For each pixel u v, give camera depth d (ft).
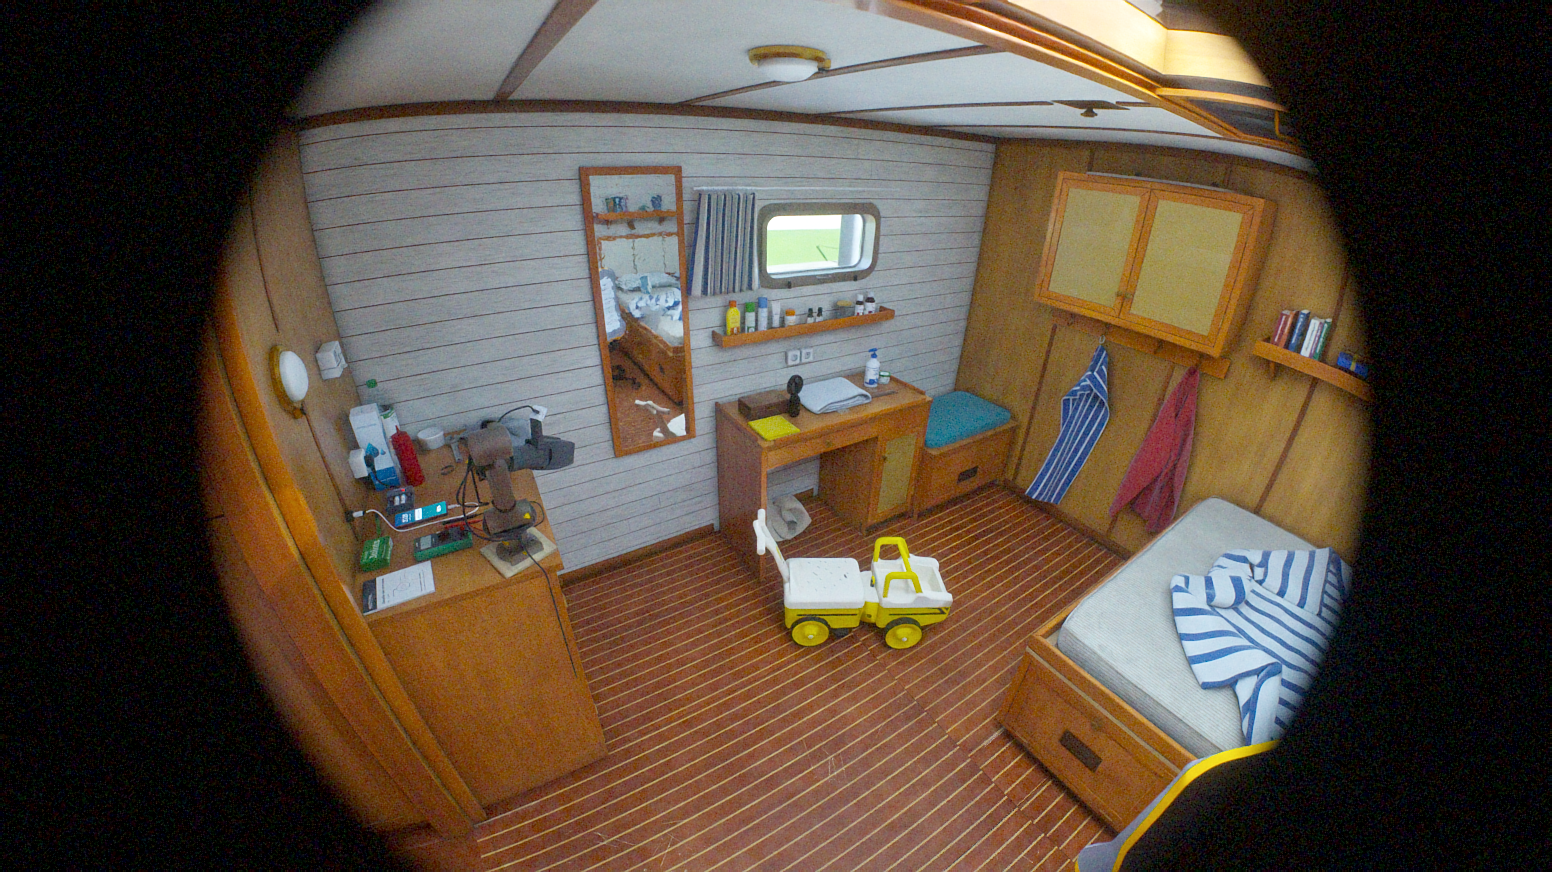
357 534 4.114
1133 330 7.626
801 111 6.563
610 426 7.169
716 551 8.602
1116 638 4.725
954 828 4.831
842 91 4.603
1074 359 8.659
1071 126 5.825
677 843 4.666
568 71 3.567
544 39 2.476
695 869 4.454
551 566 4.111
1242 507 6.757
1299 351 5.749
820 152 7.172
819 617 6.786
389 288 5.081
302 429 3.420
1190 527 6.302
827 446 7.441
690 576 8.066
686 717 5.944
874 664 6.705
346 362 5.050
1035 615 7.472
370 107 4.299
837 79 3.948
